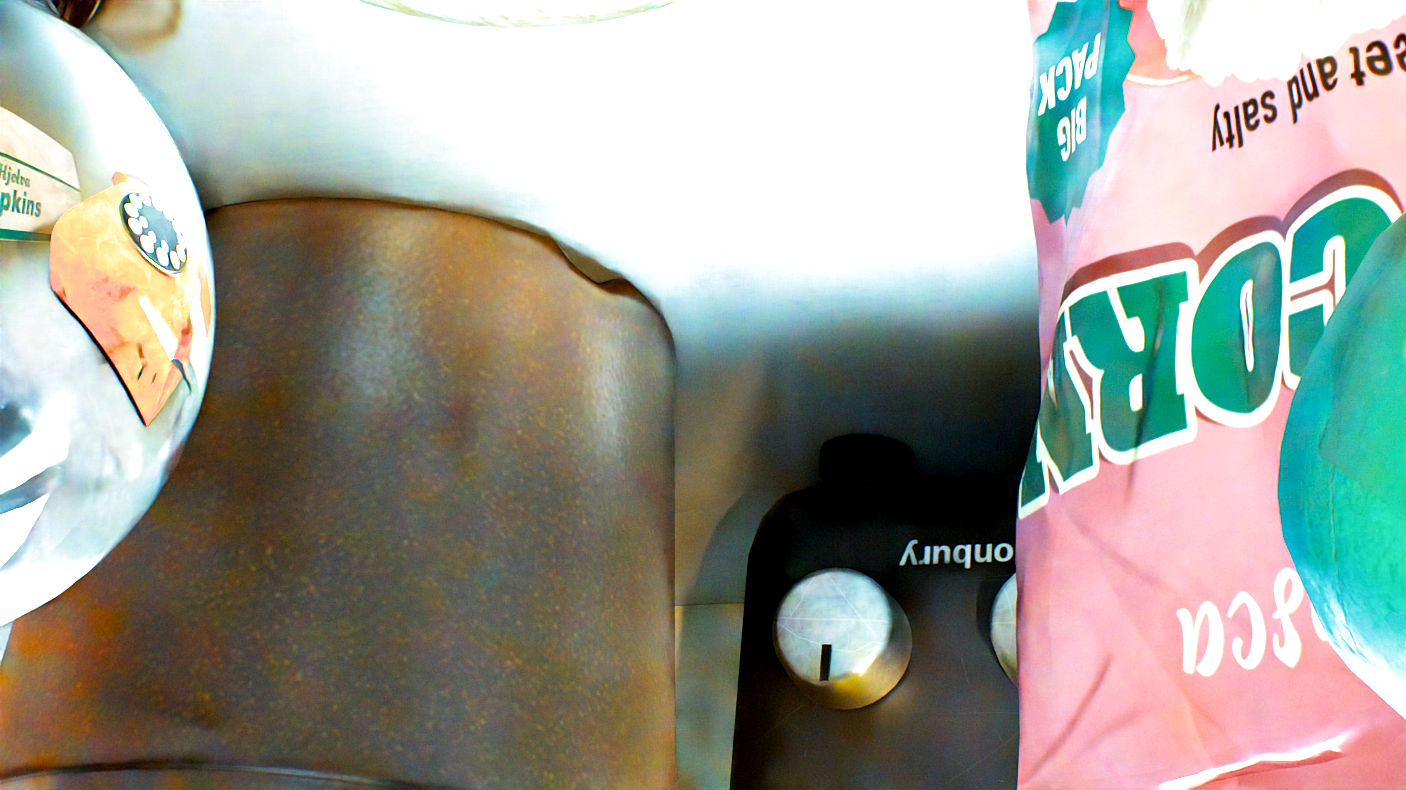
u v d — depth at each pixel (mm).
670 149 475
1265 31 292
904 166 474
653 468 518
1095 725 299
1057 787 307
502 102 465
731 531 655
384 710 452
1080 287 303
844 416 582
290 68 460
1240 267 291
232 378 484
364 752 447
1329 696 279
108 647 464
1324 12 285
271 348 486
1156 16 316
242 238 501
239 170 497
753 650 566
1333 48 284
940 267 510
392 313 489
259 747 445
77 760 453
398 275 493
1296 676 280
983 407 571
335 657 454
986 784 532
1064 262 324
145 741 450
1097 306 301
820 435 593
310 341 486
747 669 566
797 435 594
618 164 482
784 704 555
